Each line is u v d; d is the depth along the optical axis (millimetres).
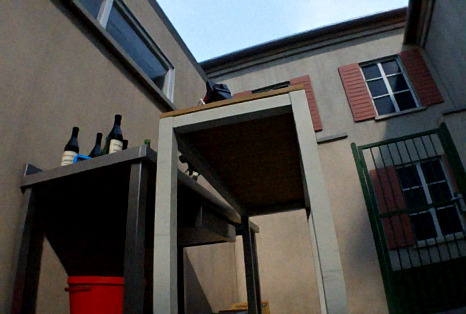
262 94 739
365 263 2722
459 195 2665
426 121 5870
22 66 1149
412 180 5604
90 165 946
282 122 846
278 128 874
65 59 1414
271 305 2841
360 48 7199
